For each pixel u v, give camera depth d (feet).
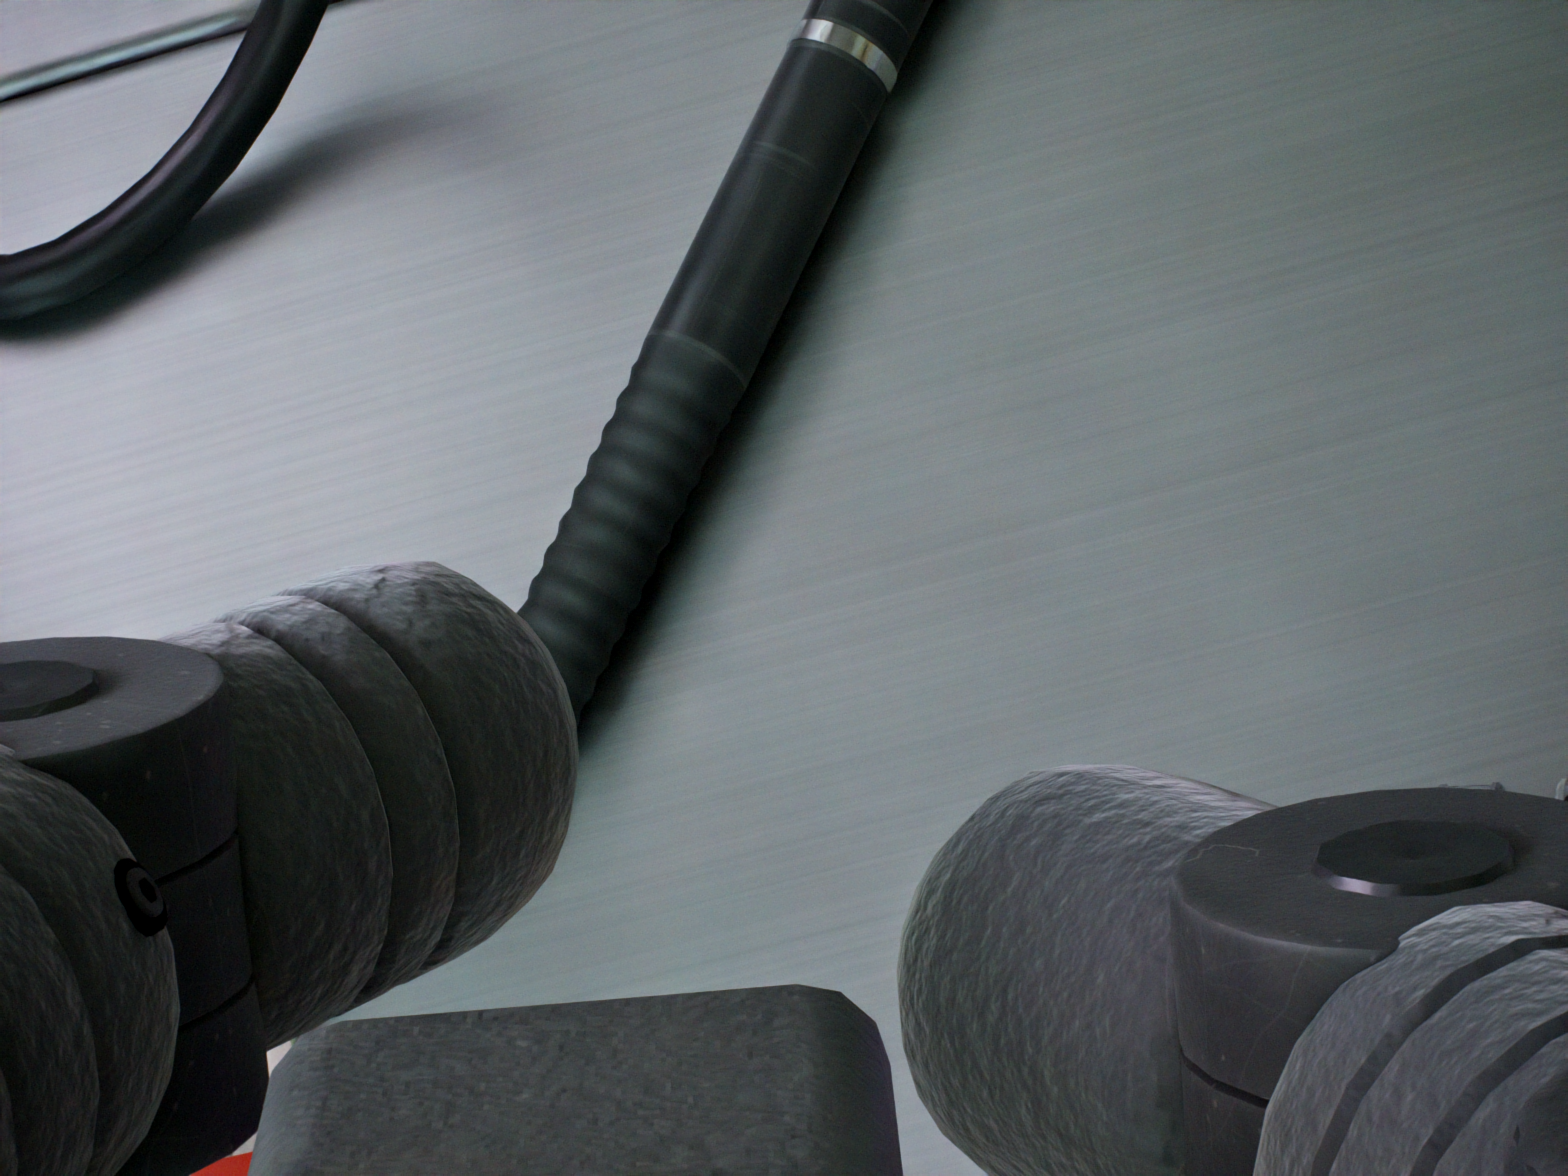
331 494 1.395
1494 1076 0.671
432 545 1.380
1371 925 0.723
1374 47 1.372
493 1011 0.346
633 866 1.325
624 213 1.409
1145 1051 0.760
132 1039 0.694
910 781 1.316
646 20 1.434
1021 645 1.324
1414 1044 0.689
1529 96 1.354
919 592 1.338
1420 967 0.704
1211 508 1.326
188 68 1.467
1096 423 1.345
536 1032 0.341
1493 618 1.294
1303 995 0.721
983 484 1.346
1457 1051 0.680
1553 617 1.289
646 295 1.396
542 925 1.325
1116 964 0.769
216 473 1.407
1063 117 1.387
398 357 1.408
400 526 1.385
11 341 1.443
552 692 0.801
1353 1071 0.697
